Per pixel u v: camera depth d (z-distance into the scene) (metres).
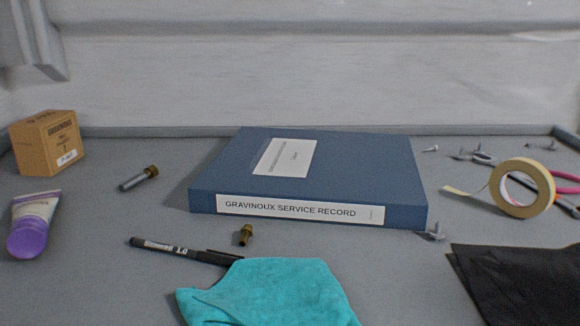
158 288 0.416
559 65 0.795
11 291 0.411
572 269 0.430
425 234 0.506
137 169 0.680
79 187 0.620
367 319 0.378
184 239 0.495
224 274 0.436
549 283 0.410
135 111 0.809
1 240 0.492
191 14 0.706
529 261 0.443
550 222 0.532
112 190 0.611
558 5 0.715
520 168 0.524
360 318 0.379
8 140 0.748
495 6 0.713
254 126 0.819
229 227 0.519
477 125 0.827
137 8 0.701
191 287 0.411
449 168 0.686
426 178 0.650
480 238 0.498
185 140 0.805
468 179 0.647
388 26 0.745
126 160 0.714
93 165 0.694
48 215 0.503
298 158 0.633
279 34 0.757
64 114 0.681
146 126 0.819
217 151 0.753
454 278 0.431
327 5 0.706
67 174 0.662
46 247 0.480
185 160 0.714
